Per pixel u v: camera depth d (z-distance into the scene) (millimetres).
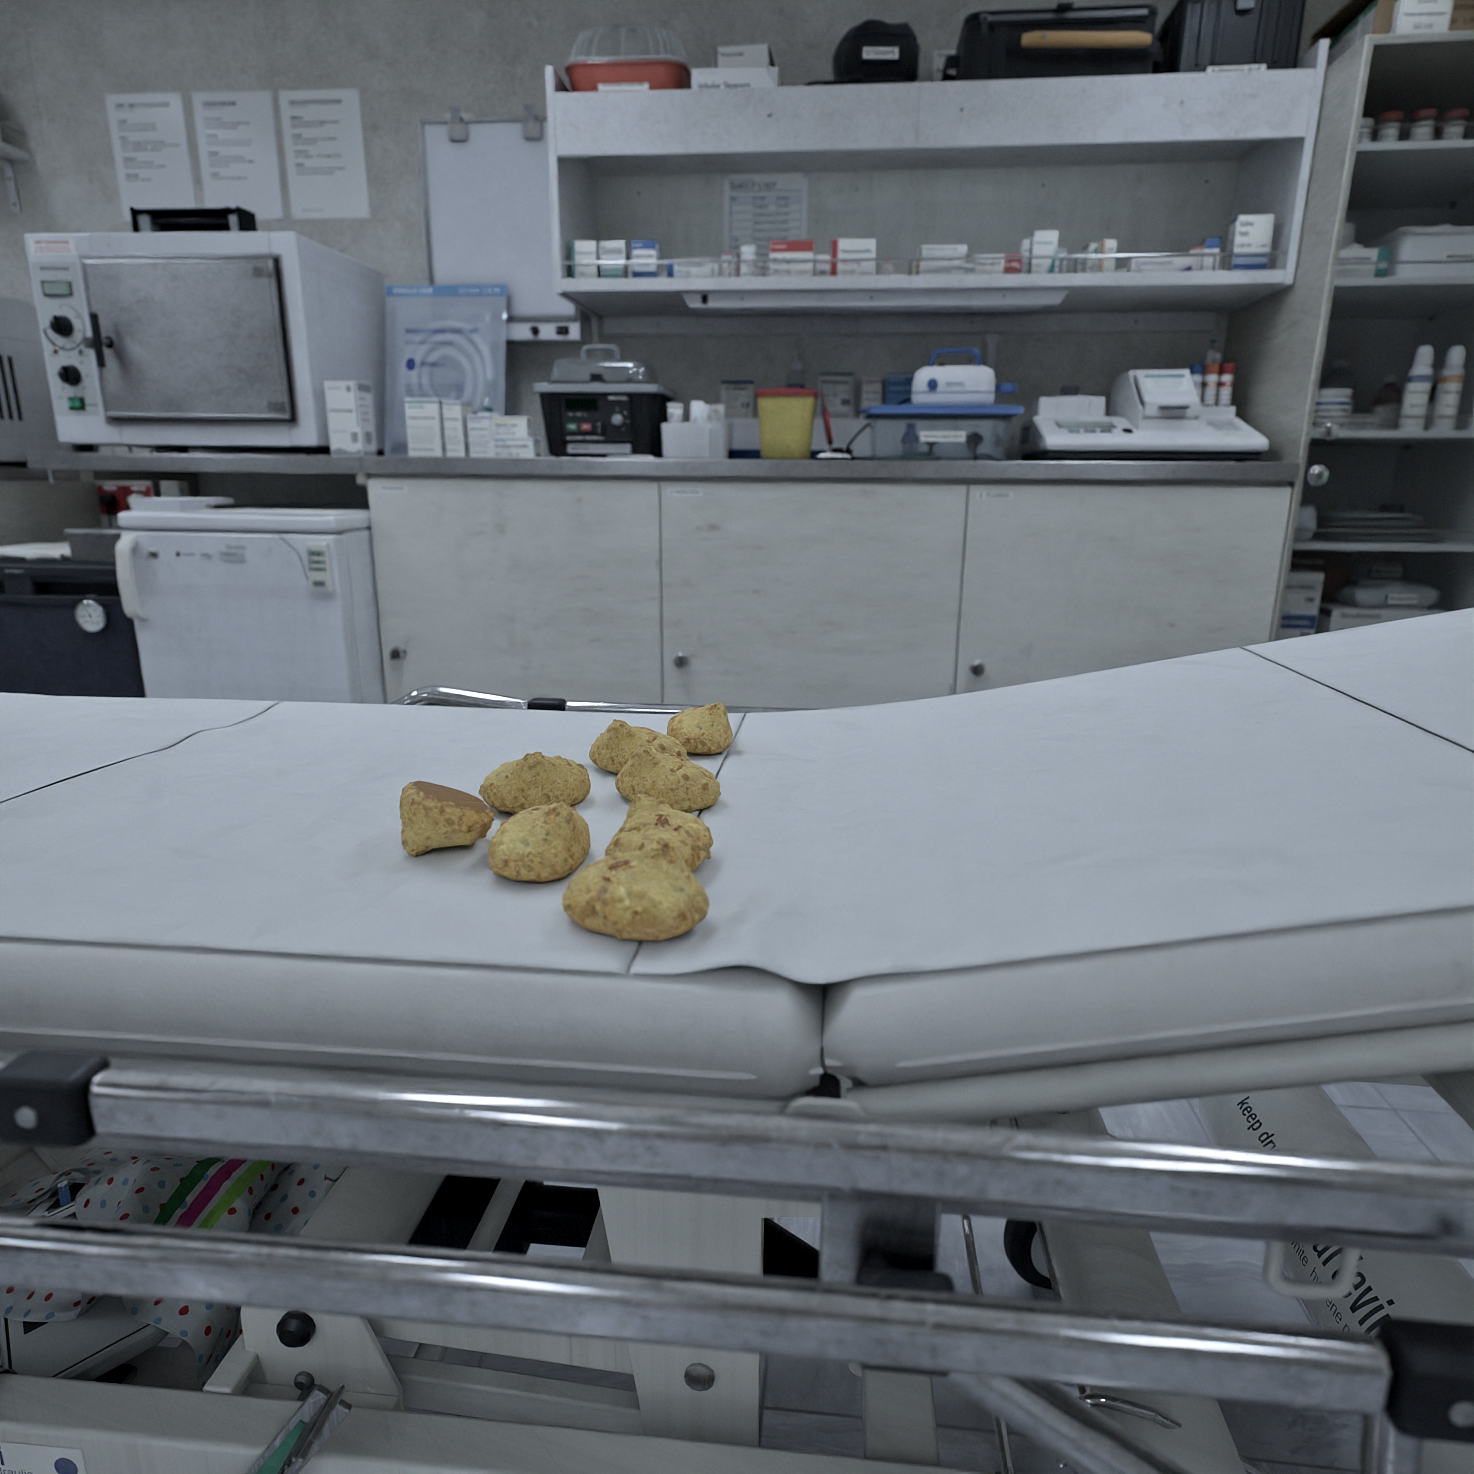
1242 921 469
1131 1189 385
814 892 600
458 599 2303
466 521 2254
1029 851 599
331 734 957
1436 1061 451
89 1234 416
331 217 2614
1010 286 2152
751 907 563
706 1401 704
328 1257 405
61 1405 684
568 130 2160
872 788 775
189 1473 663
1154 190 2403
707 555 2218
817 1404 1018
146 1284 412
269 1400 687
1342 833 539
